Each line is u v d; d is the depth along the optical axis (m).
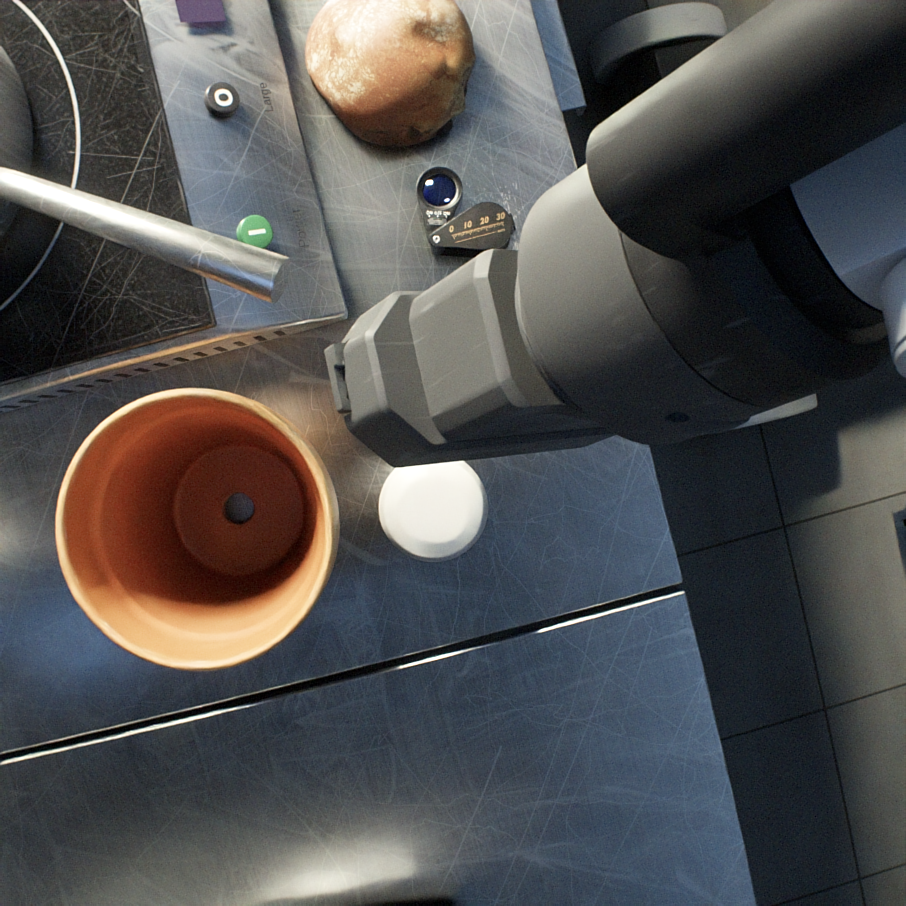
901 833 1.574
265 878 0.639
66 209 0.454
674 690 0.643
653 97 0.215
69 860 0.635
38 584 0.629
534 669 0.640
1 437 0.626
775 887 1.570
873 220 0.208
